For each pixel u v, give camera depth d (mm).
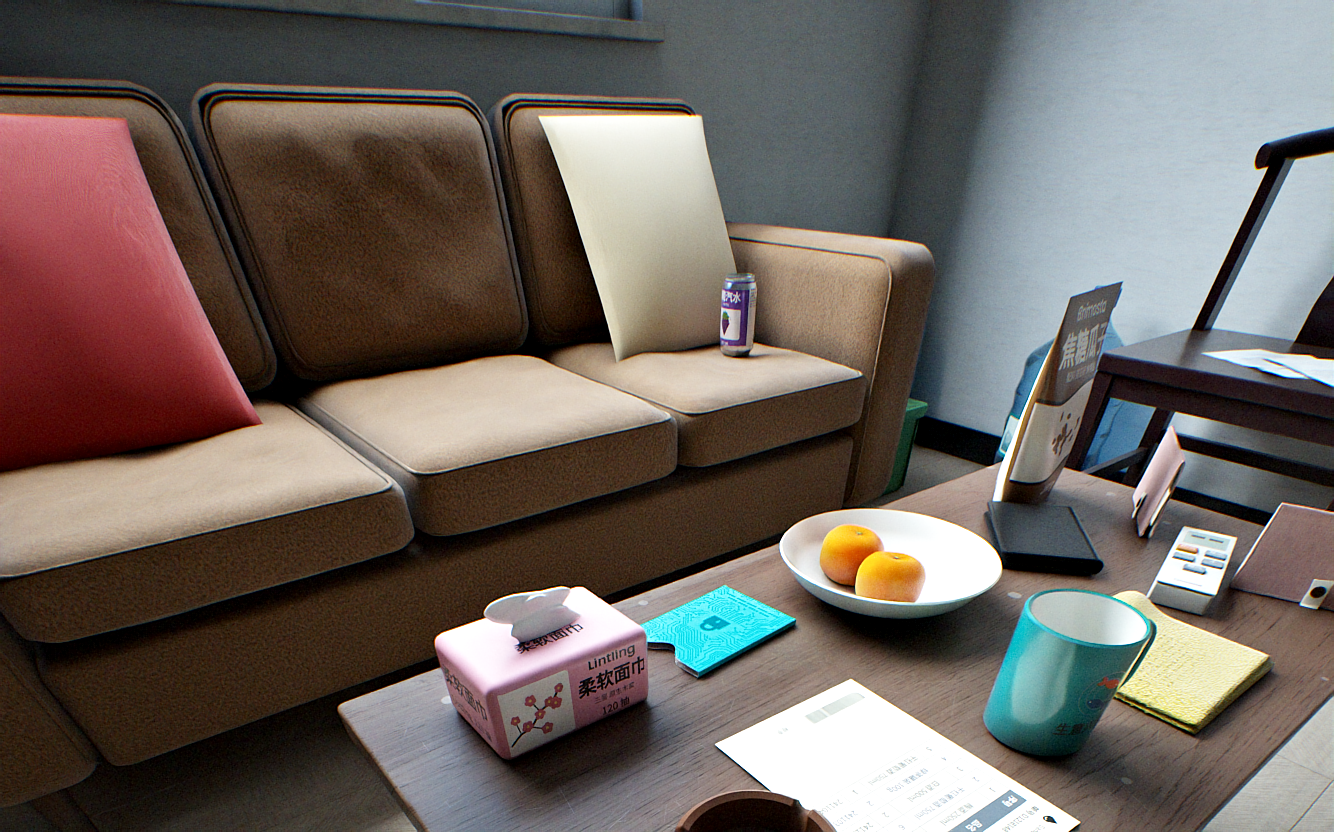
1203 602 629
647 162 1218
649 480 1134
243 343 1067
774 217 1807
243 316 1059
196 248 989
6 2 935
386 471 966
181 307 916
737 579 688
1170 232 1581
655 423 1079
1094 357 742
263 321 1121
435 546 1024
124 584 764
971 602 656
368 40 1166
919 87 1839
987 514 794
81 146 847
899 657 586
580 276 1310
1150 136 1536
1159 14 1443
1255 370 1232
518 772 478
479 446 954
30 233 818
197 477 865
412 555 1003
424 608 1035
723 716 525
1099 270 1714
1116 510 819
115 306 870
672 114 1306
